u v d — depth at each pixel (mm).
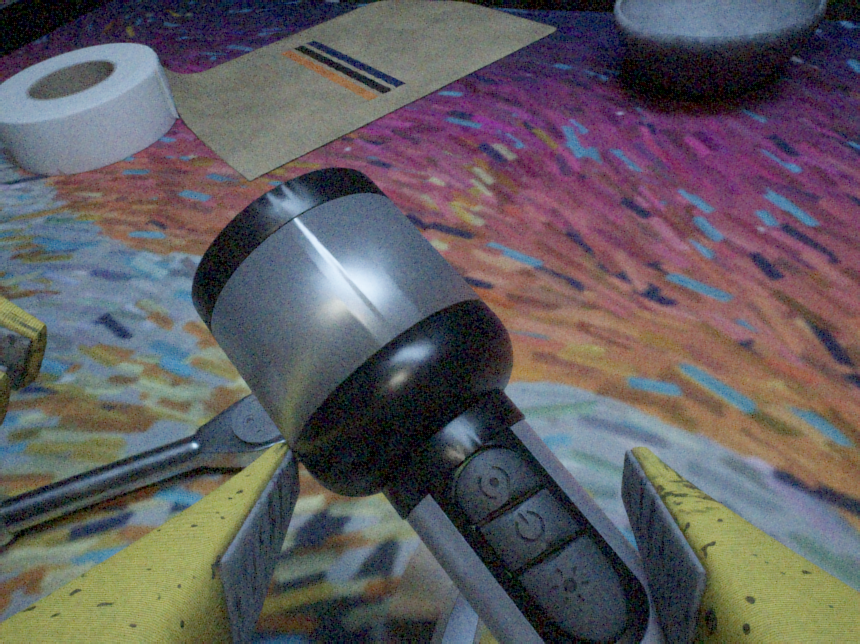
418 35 683
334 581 275
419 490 118
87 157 561
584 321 361
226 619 95
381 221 129
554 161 479
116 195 534
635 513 120
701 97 515
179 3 883
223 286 126
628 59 580
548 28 645
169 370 379
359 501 300
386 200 138
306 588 274
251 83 655
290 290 119
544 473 118
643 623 107
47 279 462
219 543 96
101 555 299
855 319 335
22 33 1719
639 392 322
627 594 109
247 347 125
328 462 118
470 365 117
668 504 107
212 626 89
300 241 122
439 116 553
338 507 299
